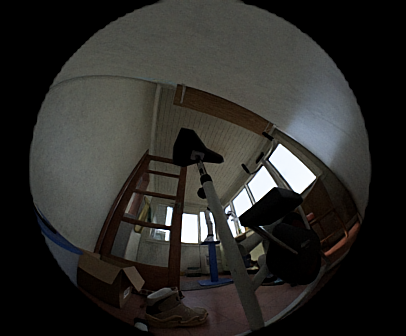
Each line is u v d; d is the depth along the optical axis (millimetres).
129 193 1168
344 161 119
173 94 1471
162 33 51
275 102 198
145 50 99
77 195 403
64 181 289
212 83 327
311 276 110
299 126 266
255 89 186
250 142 2117
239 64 100
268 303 174
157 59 153
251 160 2428
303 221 325
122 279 243
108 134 672
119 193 1035
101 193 696
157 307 148
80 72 117
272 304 147
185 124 1837
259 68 86
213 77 231
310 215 556
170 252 818
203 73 218
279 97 149
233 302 313
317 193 537
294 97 105
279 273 117
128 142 1072
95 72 211
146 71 321
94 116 450
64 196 282
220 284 812
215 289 653
